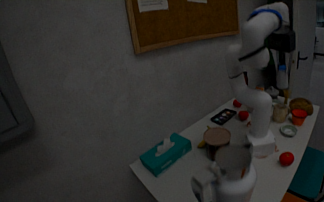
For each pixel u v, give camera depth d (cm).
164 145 68.7
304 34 115.9
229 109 105.2
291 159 56.6
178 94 85.5
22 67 33.4
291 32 56.2
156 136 81.1
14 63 31.3
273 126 85.1
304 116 81.9
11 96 27.5
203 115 105.2
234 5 99.2
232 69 60.3
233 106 111.3
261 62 48.4
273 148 65.1
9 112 27.4
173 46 75.5
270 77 181.0
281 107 89.6
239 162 30.6
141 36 61.0
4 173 31.7
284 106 87.7
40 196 41.6
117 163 67.1
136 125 71.0
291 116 91.2
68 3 38.7
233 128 88.5
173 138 76.4
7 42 28.4
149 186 57.9
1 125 26.0
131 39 59.6
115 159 66.0
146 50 63.6
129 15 54.0
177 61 79.6
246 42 46.4
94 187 59.8
